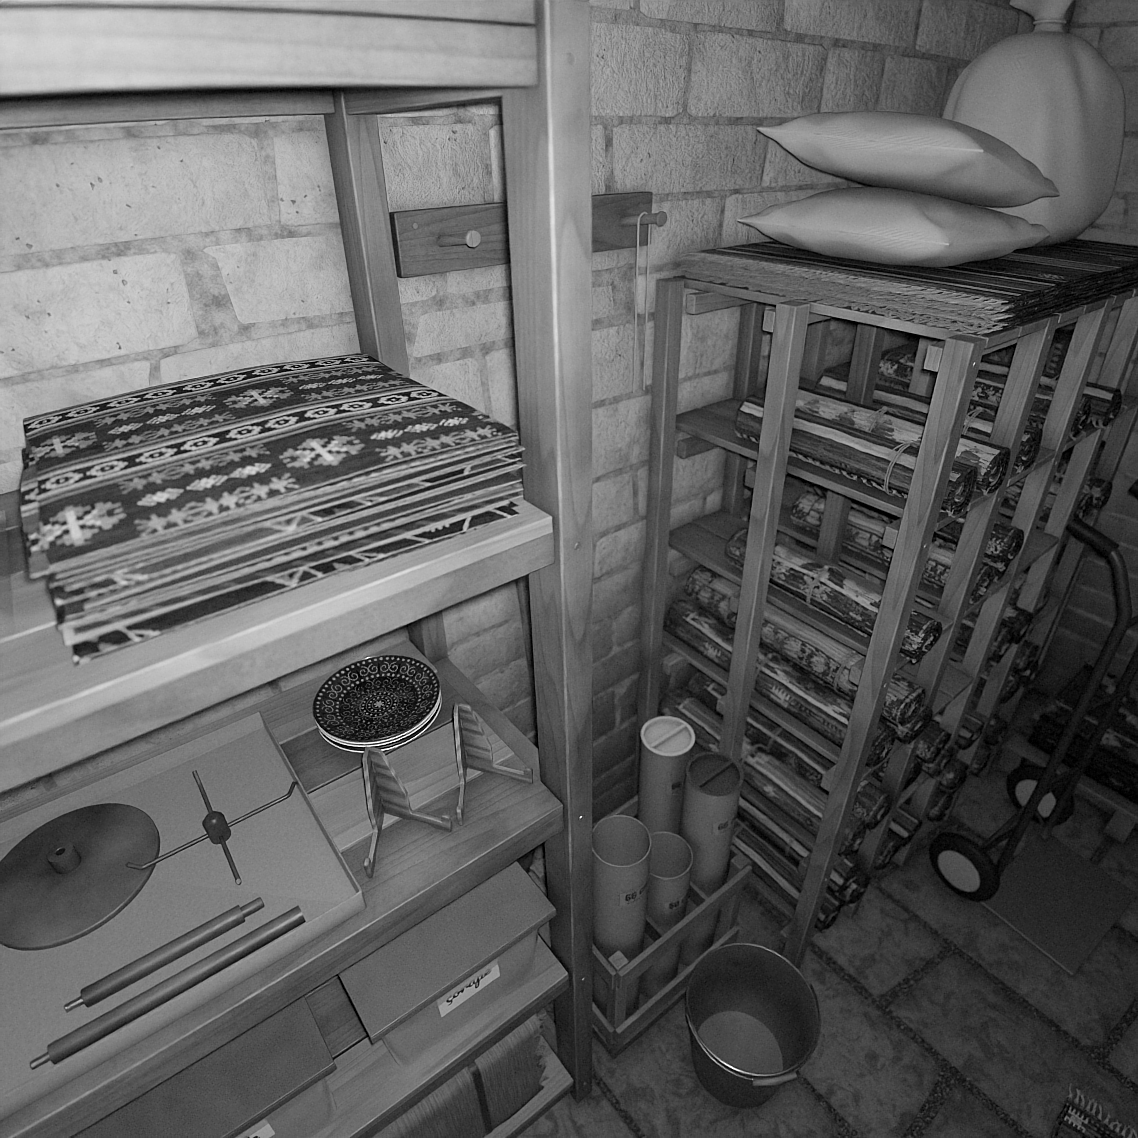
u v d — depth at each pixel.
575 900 1.108
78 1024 0.724
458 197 1.030
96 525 0.544
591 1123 1.492
